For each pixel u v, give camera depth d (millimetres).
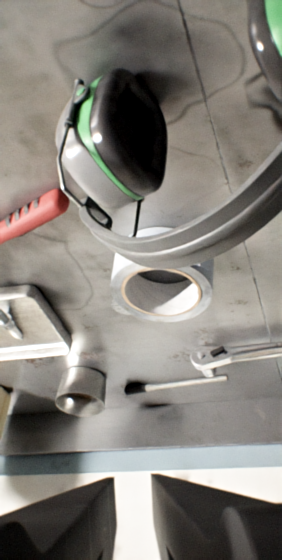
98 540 103
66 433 987
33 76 529
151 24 483
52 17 486
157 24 483
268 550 53
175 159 585
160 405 966
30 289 748
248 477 865
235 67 505
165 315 702
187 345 828
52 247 700
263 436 883
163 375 895
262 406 912
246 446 890
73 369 895
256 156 573
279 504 58
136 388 915
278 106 529
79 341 846
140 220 653
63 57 513
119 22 484
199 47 494
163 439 928
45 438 993
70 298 772
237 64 502
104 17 482
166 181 607
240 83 516
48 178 619
